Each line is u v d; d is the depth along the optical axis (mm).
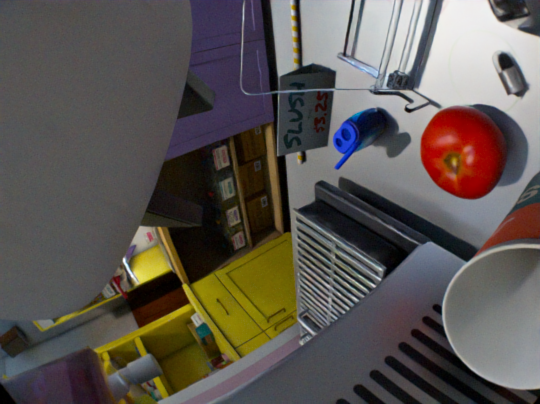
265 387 147
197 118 1413
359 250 259
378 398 131
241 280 1743
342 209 307
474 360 113
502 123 165
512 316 125
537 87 130
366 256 253
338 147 261
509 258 150
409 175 260
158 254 2055
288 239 2006
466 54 167
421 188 253
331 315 343
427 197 251
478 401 108
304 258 343
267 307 1560
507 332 118
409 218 278
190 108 71
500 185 183
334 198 311
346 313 190
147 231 2057
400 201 281
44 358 1617
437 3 165
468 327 125
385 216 270
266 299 1608
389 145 267
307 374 153
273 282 1711
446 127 160
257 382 151
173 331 1721
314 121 312
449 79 189
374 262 245
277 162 1940
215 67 1357
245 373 555
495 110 166
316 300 362
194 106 70
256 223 2121
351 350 163
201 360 1756
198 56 1277
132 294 2212
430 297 186
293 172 419
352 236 274
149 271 1911
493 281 140
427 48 192
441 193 236
